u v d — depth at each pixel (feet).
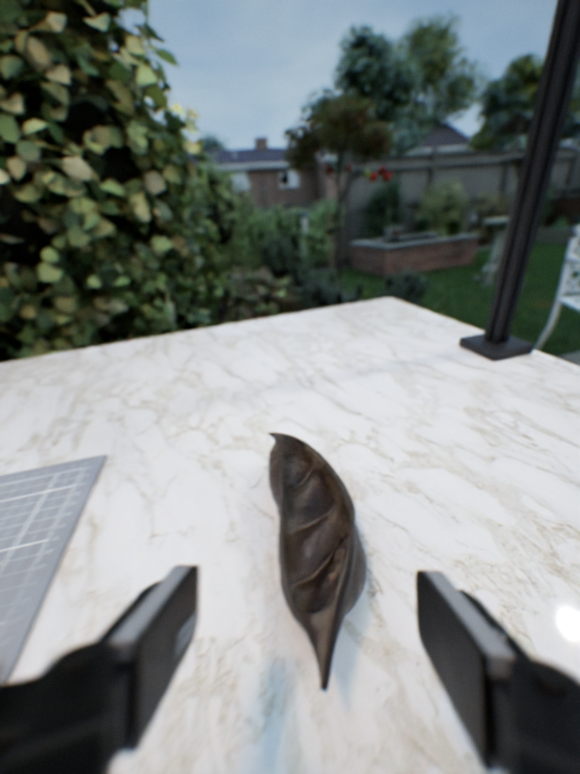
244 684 0.439
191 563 0.605
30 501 0.774
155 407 1.149
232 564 0.596
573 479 0.696
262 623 0.504
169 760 0.380
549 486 0.686
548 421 0.879
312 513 0.654
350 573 0.453
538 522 0.614
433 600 0.276
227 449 0.900
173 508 0.728
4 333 3.854
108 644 0.205
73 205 2.766
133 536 0.670
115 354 1.691
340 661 0.452
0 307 2.887
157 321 3.858
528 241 1.095
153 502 0.749
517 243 1.094
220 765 0.373
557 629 0.460
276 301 7.731
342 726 0.394
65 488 0.804
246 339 1.711
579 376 1.073
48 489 0.806
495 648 0.206
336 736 0.386
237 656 0.468
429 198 19.962
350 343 1.525
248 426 0.990
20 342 4.053
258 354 1.507
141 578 0.587
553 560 0.548
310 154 8.695
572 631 0.456
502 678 0.197
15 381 1.487
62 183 2.745
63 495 0.782
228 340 1.723
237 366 1.405
